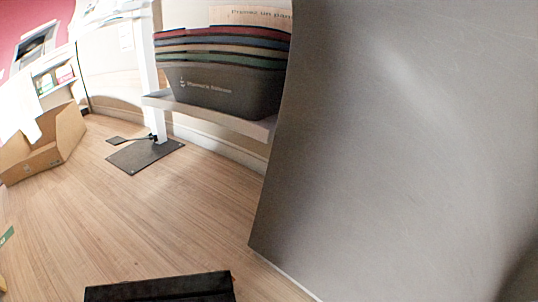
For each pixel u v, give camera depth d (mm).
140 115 1112
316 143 225
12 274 638
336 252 332
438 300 197
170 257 667
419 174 141
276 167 302
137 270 645
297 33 108
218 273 373
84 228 736
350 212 260
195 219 742
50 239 717
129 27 486
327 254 353
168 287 360
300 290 608
